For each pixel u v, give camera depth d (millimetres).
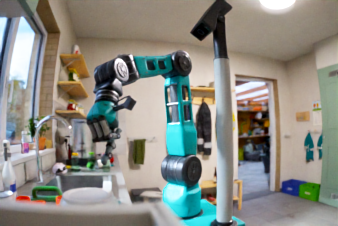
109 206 147
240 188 2849
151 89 2903
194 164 727
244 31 2625
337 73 2323
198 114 2993
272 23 2320
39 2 1197
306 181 3157
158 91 2930
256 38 2821
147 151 2818
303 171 3282
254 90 5148
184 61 738
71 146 1749
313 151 3096
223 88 621
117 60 521
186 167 698
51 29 1657
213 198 2784
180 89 729
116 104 495
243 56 3418
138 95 2843
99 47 2729
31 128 1355
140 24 2451
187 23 2460
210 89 2941
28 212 117
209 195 2835
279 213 2486
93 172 1474
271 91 3724
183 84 743
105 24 2374
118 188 1065
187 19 2359
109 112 453
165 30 2647
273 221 2267
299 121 3453
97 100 477
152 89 2907
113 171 1546
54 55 1725
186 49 3110
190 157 717
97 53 2716
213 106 3163
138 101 2837
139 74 617
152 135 2856
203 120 3001
